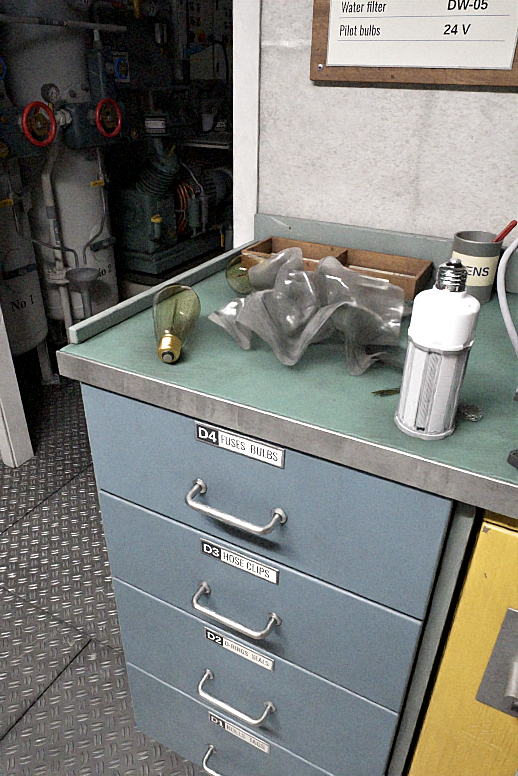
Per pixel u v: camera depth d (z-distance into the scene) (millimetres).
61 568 1576
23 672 1301
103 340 734
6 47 2009
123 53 2544
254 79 985
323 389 630
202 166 3813
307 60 937
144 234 2855
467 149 882
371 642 673
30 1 1940
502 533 536
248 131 1031
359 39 871
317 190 1026
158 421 682
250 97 1002
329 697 762
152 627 906
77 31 2075
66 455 2036
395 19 836
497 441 546
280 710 834
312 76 929
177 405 646
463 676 642
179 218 3002
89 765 1128
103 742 1168
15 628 1403
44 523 1730
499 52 794
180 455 690
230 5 3147
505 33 781
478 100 847
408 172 939
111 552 865
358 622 669
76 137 2096
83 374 702
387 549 598
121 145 2868
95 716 1215
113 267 2601
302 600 700
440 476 521
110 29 2143
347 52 887
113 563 877
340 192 1008
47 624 1416
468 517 556
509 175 870
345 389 631
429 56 837
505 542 539
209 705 930
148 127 2557
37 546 1646
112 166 2874
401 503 563
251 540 696
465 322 486
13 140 1851
